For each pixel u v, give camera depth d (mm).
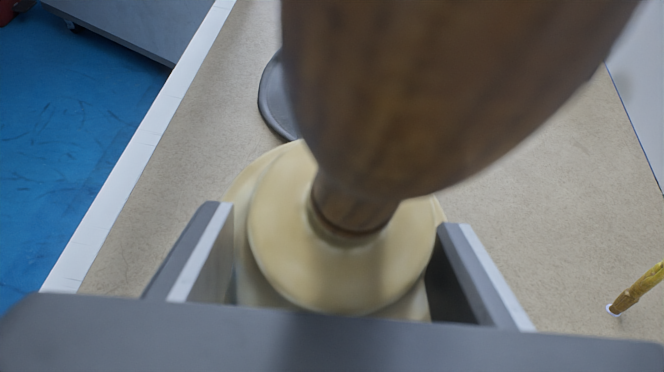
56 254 1473
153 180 532
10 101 1860
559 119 722
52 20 2234
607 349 69
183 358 61
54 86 1951
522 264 533
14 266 1428
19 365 57
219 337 64
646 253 571
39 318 64
